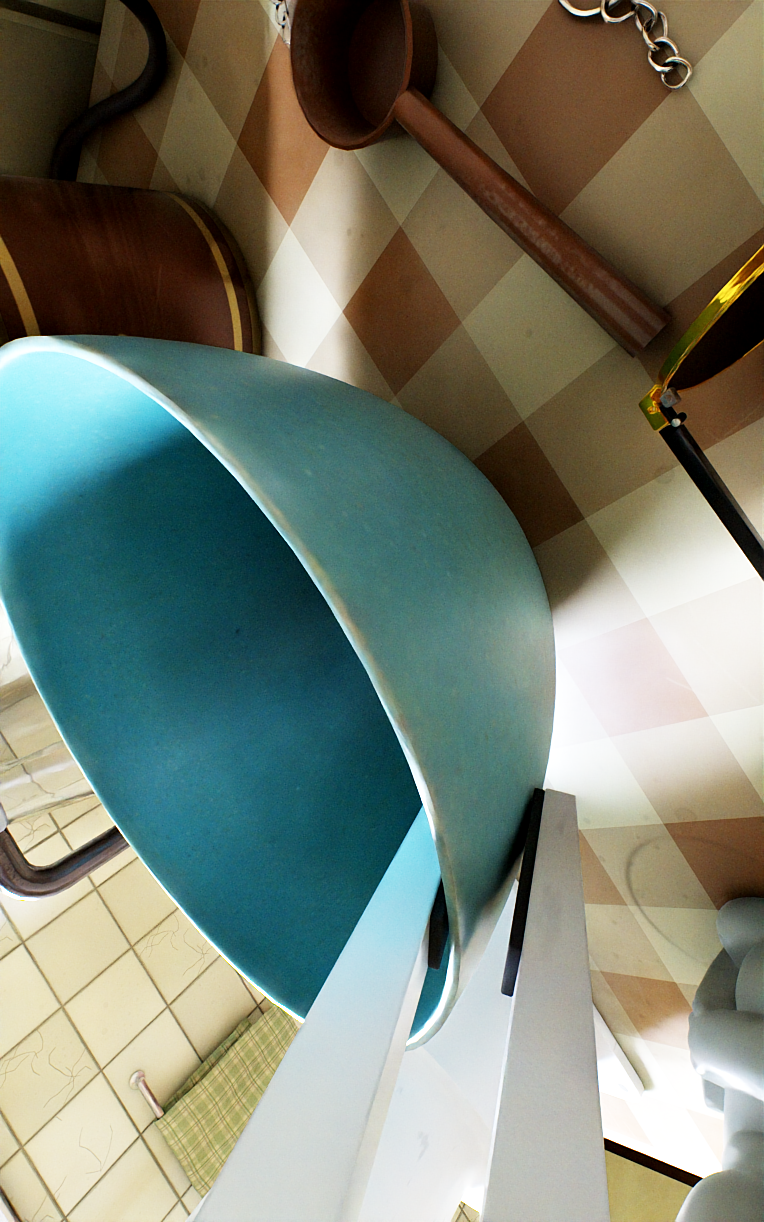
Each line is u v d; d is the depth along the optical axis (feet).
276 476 0.264
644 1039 0.830
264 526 0.756
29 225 0.560
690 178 0.419
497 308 0.548
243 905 0.640
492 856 0.305
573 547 0.595
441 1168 0.729
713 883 0.647
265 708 0.793
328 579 0.250
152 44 0.645
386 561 0.278
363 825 0.686
